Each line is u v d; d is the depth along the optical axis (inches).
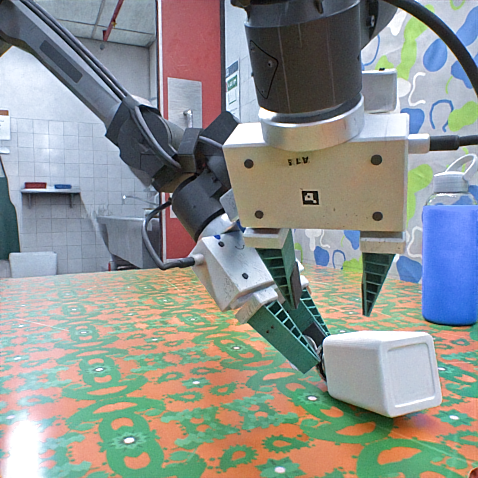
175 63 61.98
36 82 184.29
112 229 168.11
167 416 13.10
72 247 192.85
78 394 14.77
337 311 26.40
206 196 17.10
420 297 30.29
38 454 11.12
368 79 11.13
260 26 8.34
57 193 189.42
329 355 14.01
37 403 14.10
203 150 17.24
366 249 11.07
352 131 9.38
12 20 18.91
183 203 17.32
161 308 27.77
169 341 20.68
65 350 19.51
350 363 13.00
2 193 179.31
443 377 15.89
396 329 22.30
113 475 10.20
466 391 14.65
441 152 33.65
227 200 15.06
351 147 9.58
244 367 17.13
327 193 10.47
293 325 15.32
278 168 10.48
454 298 22.53
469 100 31.38
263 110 10.17
